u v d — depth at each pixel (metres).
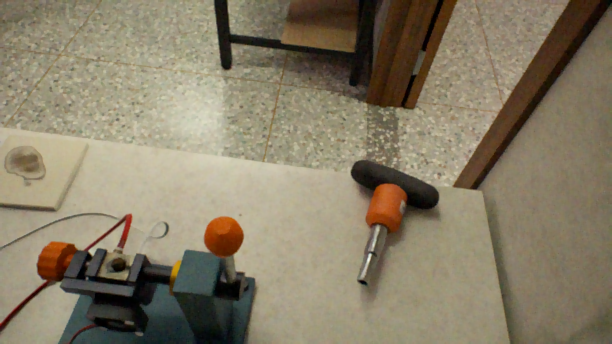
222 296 0.247
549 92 0.344
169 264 0.354
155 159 0.420
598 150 0.276
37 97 1.499
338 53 1.547
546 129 0.341
